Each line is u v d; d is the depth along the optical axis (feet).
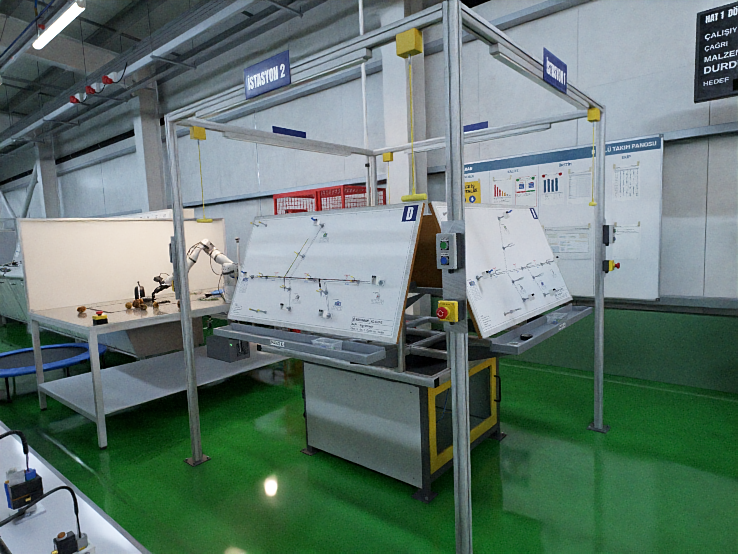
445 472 8.605
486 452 9.308
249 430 10.848
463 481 5.320
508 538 6.720
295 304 7.592
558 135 14.442
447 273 5.162
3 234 26.995
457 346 5.189
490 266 7.149
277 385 14.048
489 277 6.994
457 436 5.331
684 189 12.522
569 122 14.200
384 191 18.076
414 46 5.151
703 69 9.898
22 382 15.535
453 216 5.080
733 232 11.956
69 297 13.310
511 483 8.150
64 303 13.219
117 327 10.313
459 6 4.880
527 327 7.324
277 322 7.747
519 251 8.169
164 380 12.494
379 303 6.502
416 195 5.385
